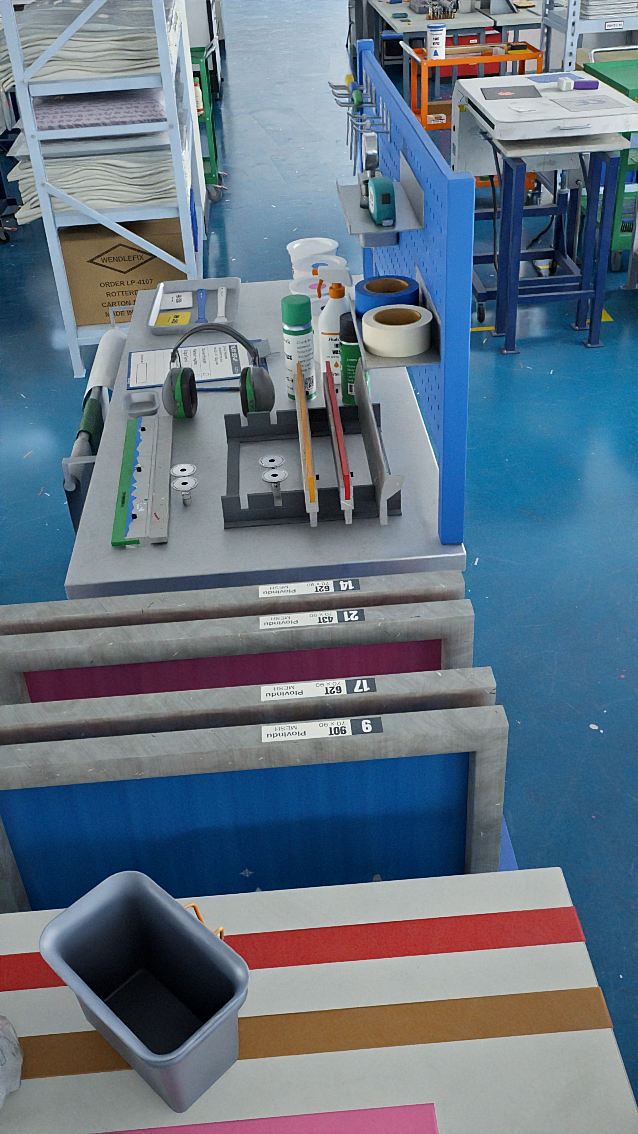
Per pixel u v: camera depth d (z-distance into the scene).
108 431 2.246
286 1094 1.043
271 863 1.436
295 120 9.038
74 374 4.657
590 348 4.588
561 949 1.163
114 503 1.986
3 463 3.977
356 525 1.873
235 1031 1.034
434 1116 1.017
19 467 3.942
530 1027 1.088
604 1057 1.057
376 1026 1.098
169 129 4.091
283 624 1.453
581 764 2.508
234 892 1.466
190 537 1.869
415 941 1.181
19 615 1.506
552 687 2.744
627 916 2.146
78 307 4.552
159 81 4.013
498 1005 1.110
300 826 1.397
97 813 1.359
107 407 3.099
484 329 4.838
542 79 4.693
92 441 2.663
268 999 1.131
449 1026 1.093
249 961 1.171
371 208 1.831
